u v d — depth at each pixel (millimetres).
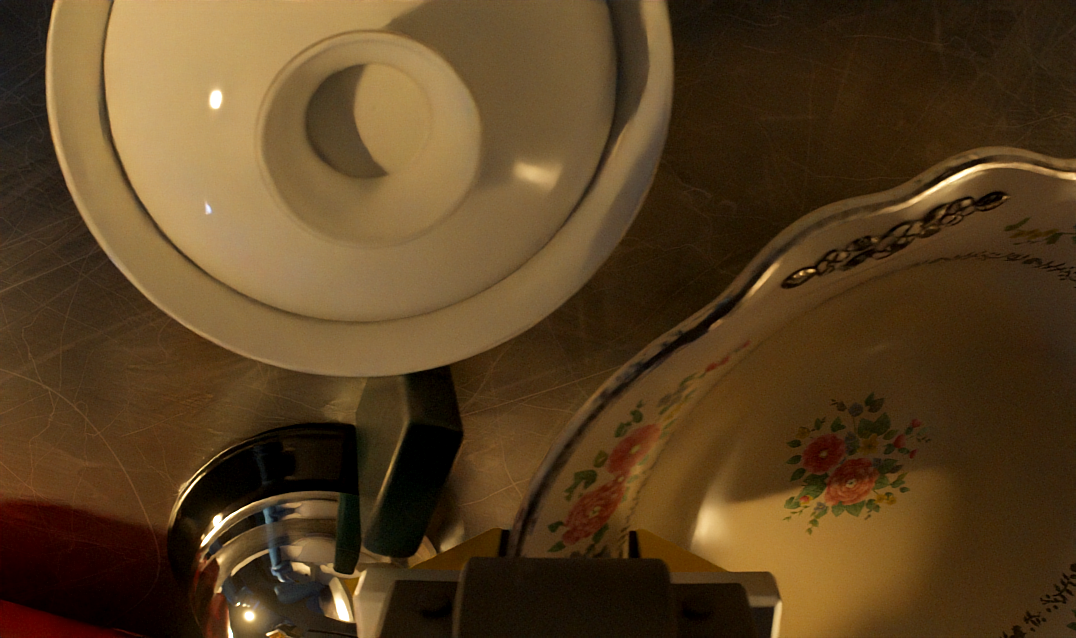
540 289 172
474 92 140
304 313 168
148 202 152
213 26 131
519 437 264
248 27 130
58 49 134
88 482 245
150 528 255
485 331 172
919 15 228
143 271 154
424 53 122
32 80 195
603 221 168
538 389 258
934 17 229
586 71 151
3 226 208
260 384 241
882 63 232
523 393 257
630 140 163
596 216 169
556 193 159
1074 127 252
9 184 204
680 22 218
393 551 206
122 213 152
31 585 257
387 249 151
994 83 241
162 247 158
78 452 240
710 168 237
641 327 255
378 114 136
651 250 245
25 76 194
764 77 228
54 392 231
